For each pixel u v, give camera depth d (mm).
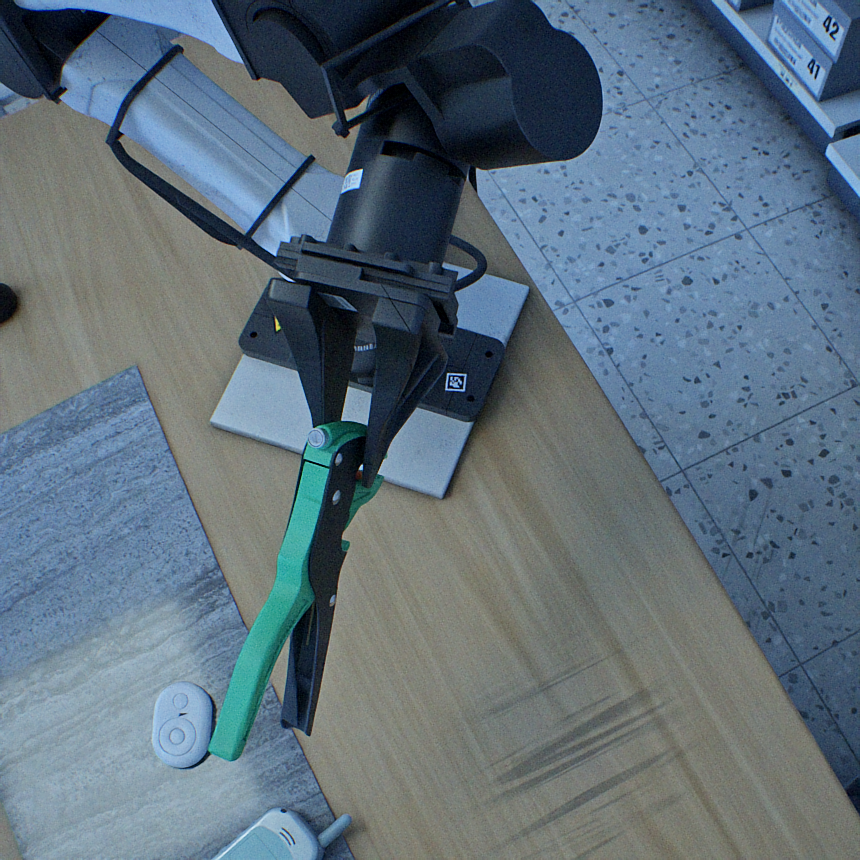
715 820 645
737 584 1665
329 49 380
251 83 824
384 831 636
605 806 646
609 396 1763
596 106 405
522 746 656
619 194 1902
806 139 1969
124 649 664
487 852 634
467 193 789
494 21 364
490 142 395
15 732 643
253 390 719
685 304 1828
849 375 1795
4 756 637
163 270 760
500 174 1908
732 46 2042
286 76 401
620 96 1985
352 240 425
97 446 709
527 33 368
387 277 409
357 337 638
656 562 698
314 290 409
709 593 692
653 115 1971
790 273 1859
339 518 485
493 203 1885
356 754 650
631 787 650
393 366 438
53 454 706
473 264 768
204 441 715
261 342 720
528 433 724
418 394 501
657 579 694
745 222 1893
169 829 628
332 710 659
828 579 1673
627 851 637
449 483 710
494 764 652
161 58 518
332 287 406
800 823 646
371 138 426
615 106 1975
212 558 686
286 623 466
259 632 460
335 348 462
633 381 1774
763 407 1767
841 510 1712
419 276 410
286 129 807
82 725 647
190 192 784
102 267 760
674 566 697
